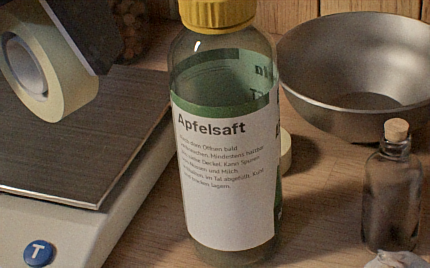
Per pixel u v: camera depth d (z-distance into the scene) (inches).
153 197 25.49
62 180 23.14
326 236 23.61
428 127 27.40
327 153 26.65
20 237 22.53
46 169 23.59
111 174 23.21
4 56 14.79
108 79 27.22
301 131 27.69
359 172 25.78
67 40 13.22
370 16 28.92
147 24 32.75
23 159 24.04
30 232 22.57
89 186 22.85
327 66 29.14
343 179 25.57
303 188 25.36
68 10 12.70
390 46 28.99
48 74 13.77
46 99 14.56
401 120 21.05
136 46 31.77
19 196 23.57
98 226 22.36
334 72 29.15
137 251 23.63
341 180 25.53
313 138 27.34
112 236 22.99
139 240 23.99
